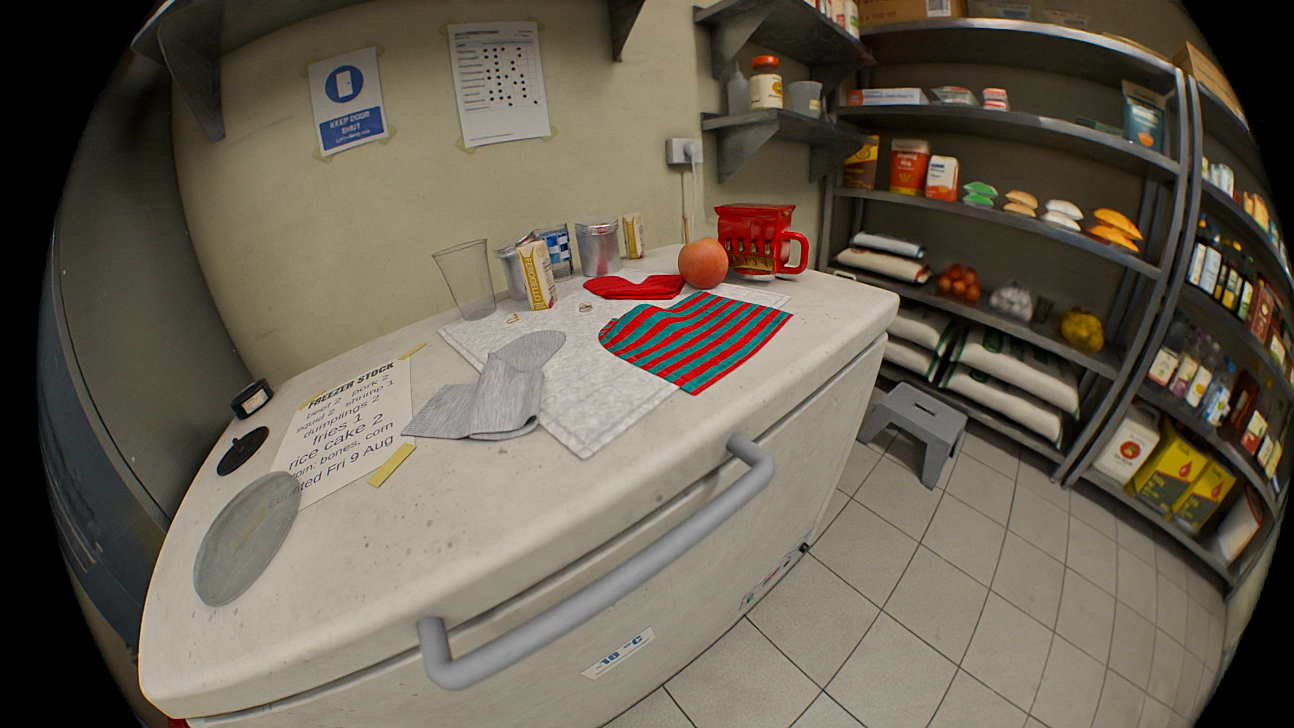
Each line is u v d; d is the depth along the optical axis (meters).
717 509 0.202
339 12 0.239
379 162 0.459
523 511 0.184
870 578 0.801
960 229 1.220
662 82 0.745
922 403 1.126
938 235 1.328
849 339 0.353
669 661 0.533
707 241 0.447
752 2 0.561
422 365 0.371
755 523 0.416
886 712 0.478
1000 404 1.036
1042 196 0.821
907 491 1.034
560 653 0.255
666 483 0.228
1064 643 0.389
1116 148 0.331
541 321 0.443
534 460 0.221
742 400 0.264
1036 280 0.986
